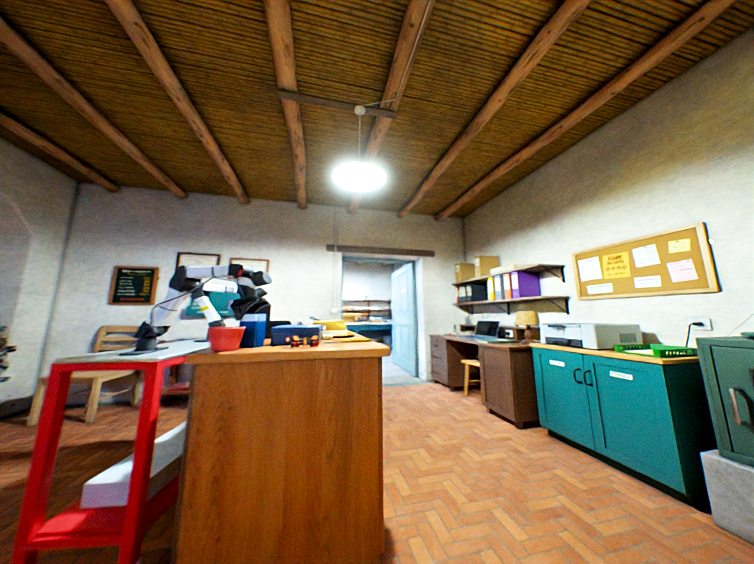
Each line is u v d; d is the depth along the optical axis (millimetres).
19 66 1471
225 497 729
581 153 2088
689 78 1490
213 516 716
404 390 2846
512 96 1680
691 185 1465
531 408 1900
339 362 862
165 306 1016
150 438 840
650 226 1639
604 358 1407
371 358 888
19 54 1312
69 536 779
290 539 748
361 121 1889
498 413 2169
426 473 1346
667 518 1045
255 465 758
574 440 1551
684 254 1474
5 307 2175
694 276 1431
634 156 1736
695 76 1466
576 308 2083
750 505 928
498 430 1847
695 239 1433
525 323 2086
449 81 1569
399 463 1439
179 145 2148
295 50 1383
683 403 1166
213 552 703
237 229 2998
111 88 1611
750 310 1253
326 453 807
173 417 2106
